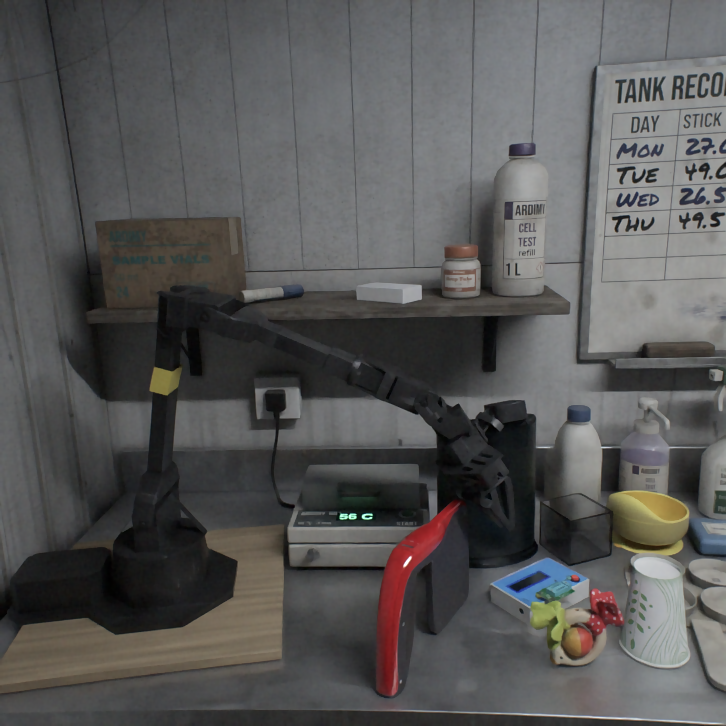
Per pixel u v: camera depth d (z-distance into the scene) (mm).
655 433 1221
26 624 966
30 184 1141
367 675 857
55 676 862
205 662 879
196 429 1379
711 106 1170
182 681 862
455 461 949
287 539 1082
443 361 1315
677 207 1210
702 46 1163
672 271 1237
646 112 1177
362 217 1259
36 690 862
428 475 1359
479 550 1082
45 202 1183
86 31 1213
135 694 845
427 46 1185
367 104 1212
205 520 1274
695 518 1170
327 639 926
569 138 1207
